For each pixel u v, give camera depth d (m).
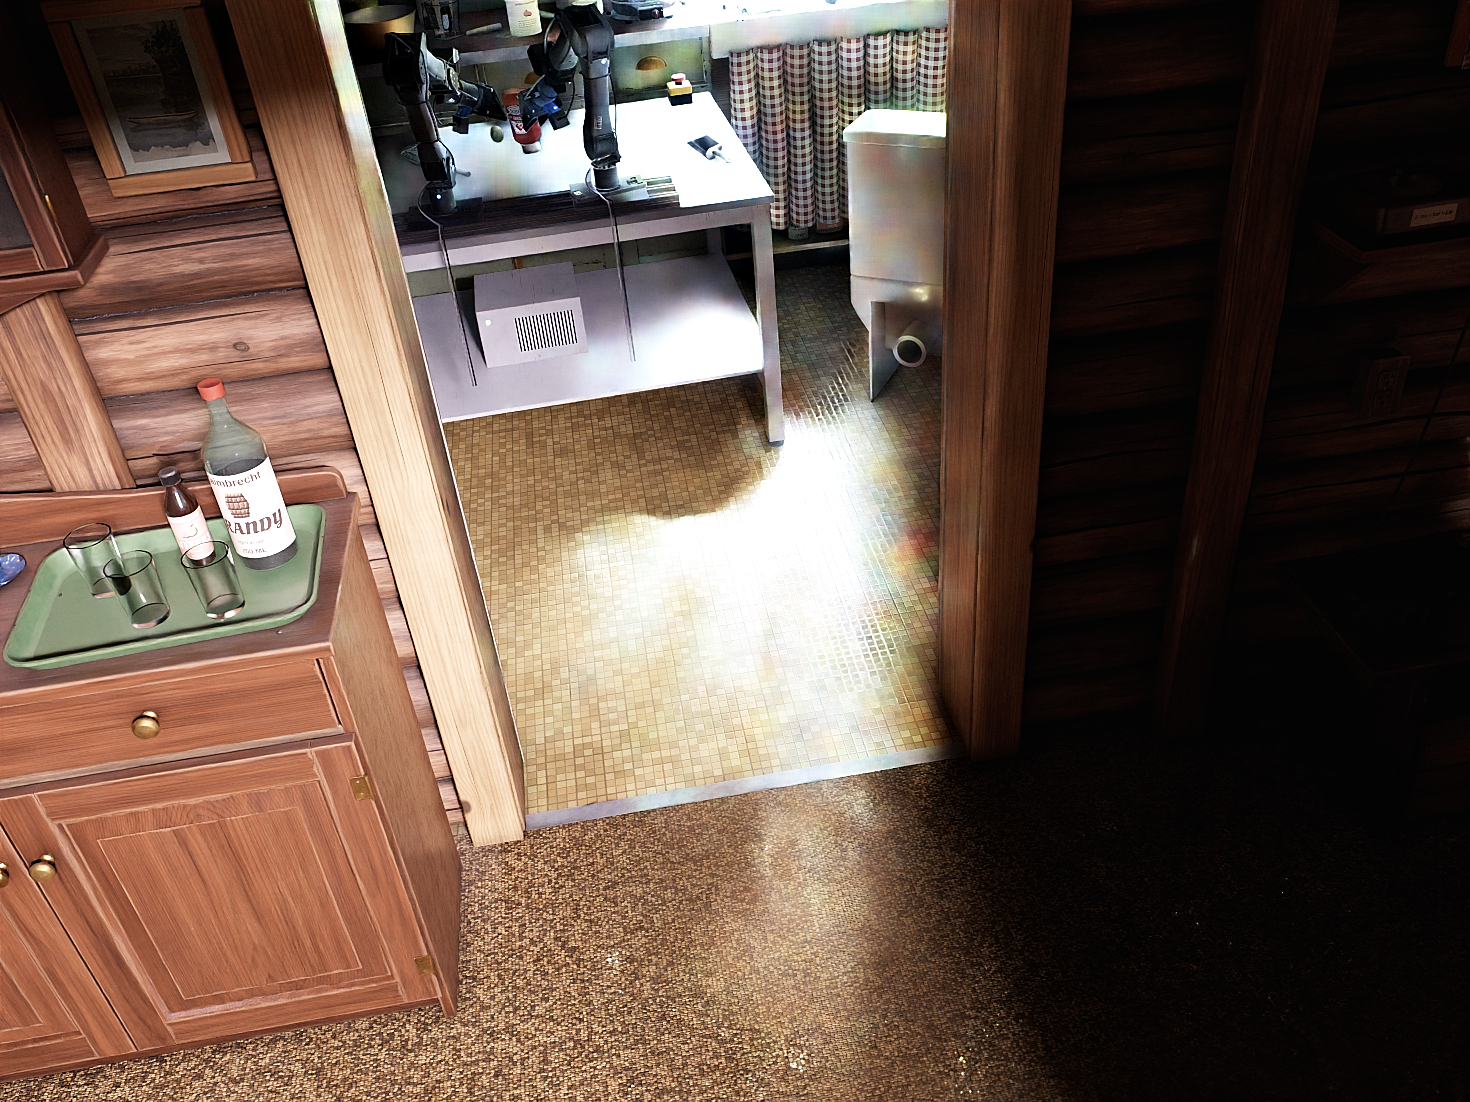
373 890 1.922
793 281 4.541
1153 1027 2.034
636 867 2.388
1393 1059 1.958
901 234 3.431
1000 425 2.095
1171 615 2.399
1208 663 2.446
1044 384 2.063
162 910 1.879
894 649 2.845
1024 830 2.388
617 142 3.112
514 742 2.526
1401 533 2.432
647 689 2.799
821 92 4.161
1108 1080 1.967
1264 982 2.085
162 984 1.977
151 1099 2.069
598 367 3.588
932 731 2.623
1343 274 1.960
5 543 1.877
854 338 4.131
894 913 2.256
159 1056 2.134
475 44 4.030
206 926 1.913
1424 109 1.930
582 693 2.806
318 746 1.749
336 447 1.989
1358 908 2.188
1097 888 2.266
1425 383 2.257
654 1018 2.119
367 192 1.783
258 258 1.786
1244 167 1.885
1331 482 2.329
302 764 1.760
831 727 2.656
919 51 4.176
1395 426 2.268
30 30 1.597
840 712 2.691
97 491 1.866
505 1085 2.040
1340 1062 1.961
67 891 1.827
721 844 2.418
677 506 3.395
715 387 3.929
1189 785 2.447
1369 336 2.153
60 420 1.810
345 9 4.431
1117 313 2.053
